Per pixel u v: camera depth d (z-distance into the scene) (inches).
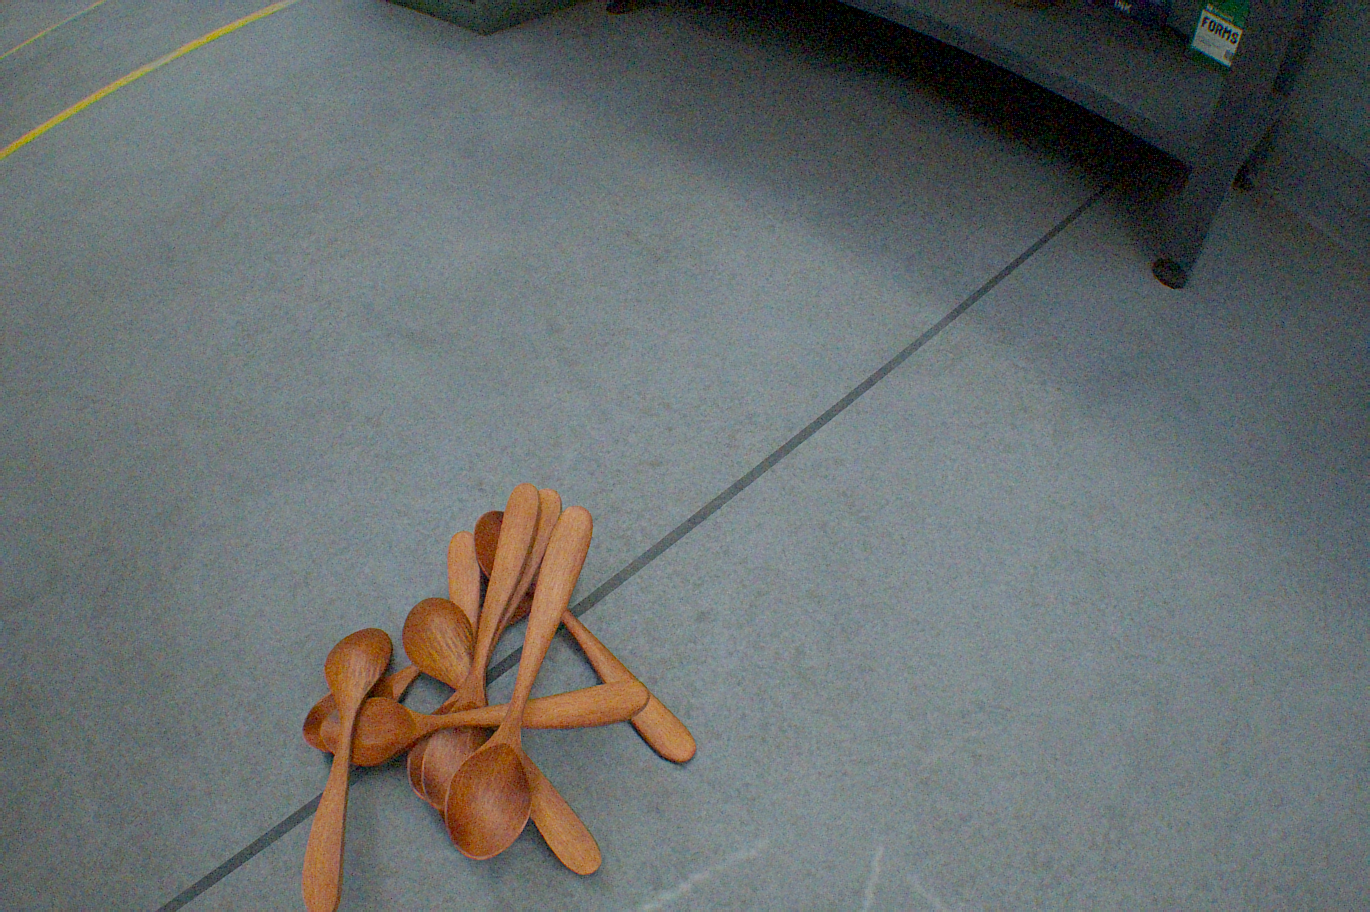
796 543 20.45
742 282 26.70
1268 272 28.17
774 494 21.39
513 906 14.96
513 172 31.50
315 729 16.79
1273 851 14.16
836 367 24.21
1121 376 24.00
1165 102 24.67
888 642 18.65
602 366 24.38
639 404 23.41
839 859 15.49
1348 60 24.83
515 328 25.54
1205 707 16.85
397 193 31.03
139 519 21.13
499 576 17.78
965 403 23.28
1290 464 21.57
